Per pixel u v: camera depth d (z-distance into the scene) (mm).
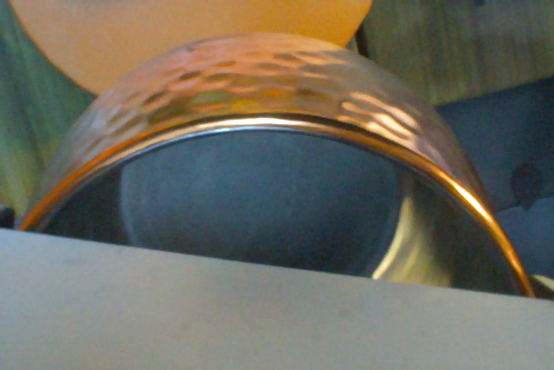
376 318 113
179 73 174
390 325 111
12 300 102
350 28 303
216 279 119
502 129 1316
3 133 373
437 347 106
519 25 399
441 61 397
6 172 378
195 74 171
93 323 99
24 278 109
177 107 160
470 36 396
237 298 113
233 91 161
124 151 147
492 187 1339
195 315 106
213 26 291
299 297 117
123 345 94
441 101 402
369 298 120
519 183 1340
